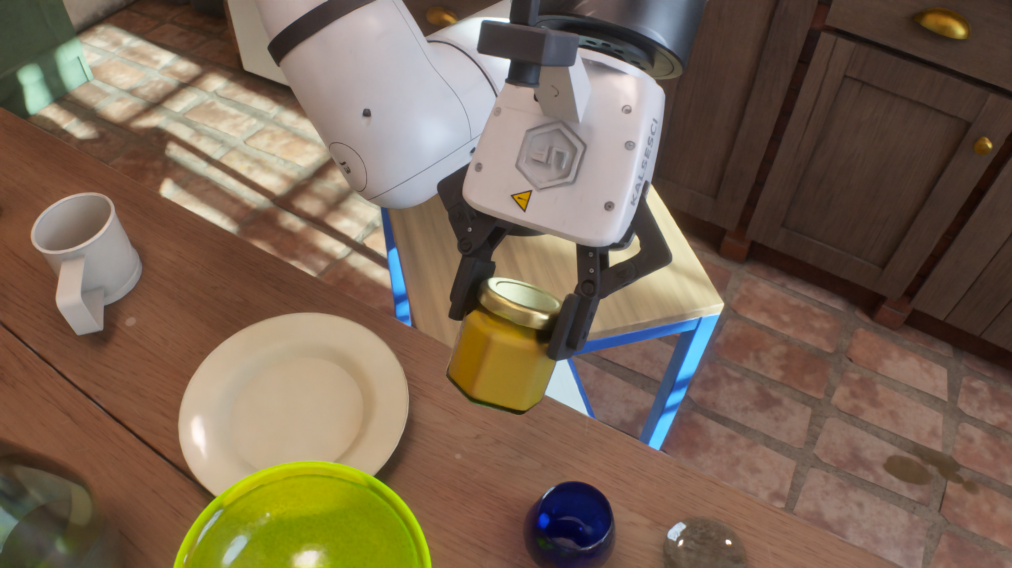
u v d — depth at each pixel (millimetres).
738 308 1627
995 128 1134
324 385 563
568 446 539
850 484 1320
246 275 648
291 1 509
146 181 1883
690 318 725
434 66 559
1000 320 1380
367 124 537
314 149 1988
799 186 1465
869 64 1194
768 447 1381
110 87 2223
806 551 481
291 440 527
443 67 565
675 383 832
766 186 1503
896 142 1272
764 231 1589
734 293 1663
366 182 563
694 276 747
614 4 342
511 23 302
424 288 725
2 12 1847
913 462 1350
